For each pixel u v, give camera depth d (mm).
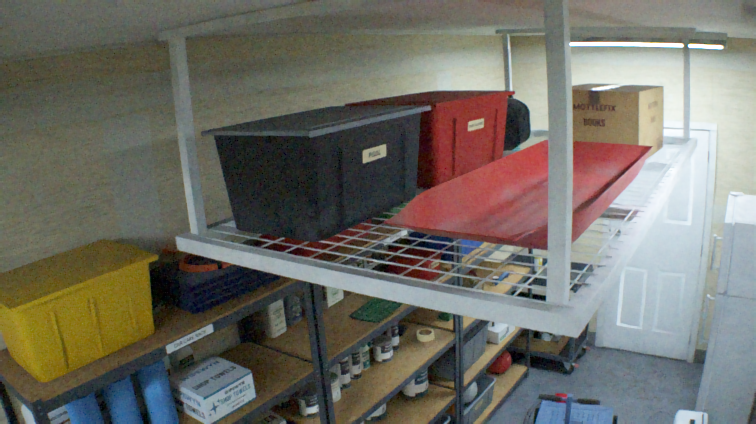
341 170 1556
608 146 2115
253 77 2587
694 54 3951
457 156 2122
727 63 3811
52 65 1790
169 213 2290
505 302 1108
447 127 2030
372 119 1611
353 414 2718
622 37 3536
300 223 1534
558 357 4626
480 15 2040
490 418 4159
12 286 1521
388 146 1734
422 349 3315
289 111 2802
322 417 2471
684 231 4341
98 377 1569
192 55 2295
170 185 2281
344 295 3130
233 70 2485
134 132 2113
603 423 3641
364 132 1616
